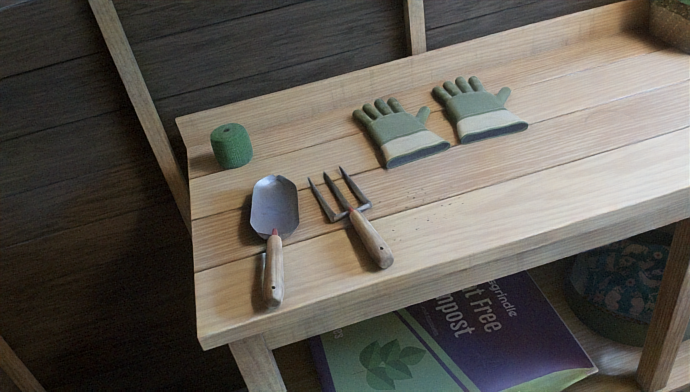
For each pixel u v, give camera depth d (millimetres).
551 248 885
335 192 971
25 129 1135
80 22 1049
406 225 880
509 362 1247
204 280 855
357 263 829
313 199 976
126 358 1564
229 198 1020
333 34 1187
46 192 1224
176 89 1168
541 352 1257
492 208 880
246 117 1189
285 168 1071
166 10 1076
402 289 852
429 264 804
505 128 1036
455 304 1381
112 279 1400
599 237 900
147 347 1560
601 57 1220
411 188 955
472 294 1400
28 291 1357
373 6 1175
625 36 1284
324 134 1151
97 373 1568
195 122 1167
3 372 1430
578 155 953
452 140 1054
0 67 1055
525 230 828
